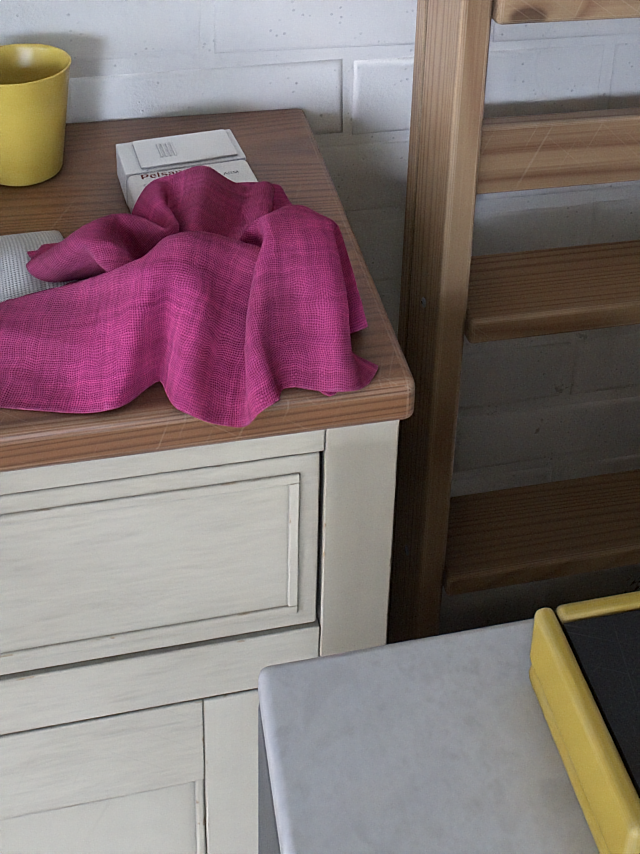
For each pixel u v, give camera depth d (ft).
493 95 2.792
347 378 1.642
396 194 2.836
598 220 3.017
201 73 2.589
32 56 2.323
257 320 1.625
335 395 1.654
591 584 3.551
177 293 1.640
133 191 2.083
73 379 1.626
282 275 1.677
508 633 1.254
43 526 1.685
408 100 2.740
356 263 1.995
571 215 2.993
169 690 1.864
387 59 2.692
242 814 2.020
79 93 2.537
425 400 2.570
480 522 2.877
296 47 2.619
